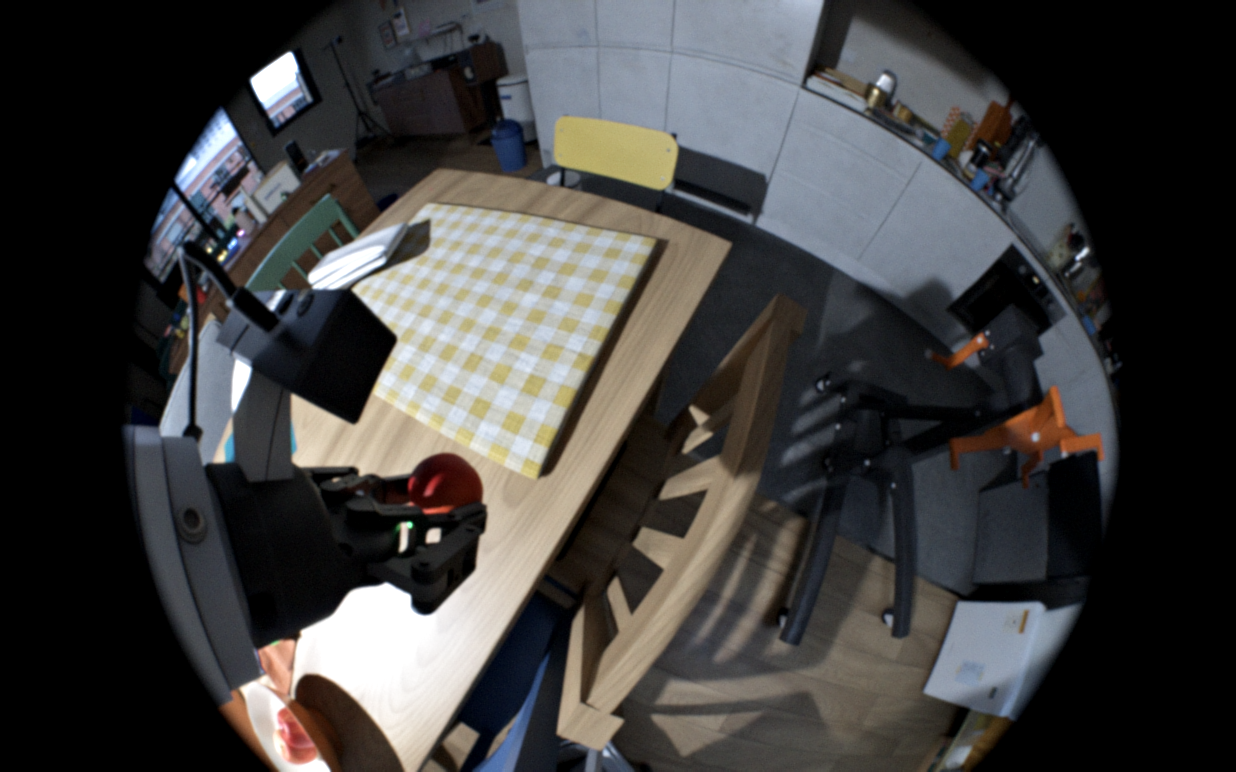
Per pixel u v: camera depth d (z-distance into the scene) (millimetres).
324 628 287
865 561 984
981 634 580
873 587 941
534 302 465
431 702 268
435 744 247
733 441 267
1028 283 648
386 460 388
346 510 114
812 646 878
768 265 1510
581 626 325
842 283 1491
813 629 904
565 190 596
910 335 1381
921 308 1332
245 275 745
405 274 500
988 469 1080
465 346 439
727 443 288
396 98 1688
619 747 758
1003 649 419
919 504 1050
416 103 1729
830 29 659
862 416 1206
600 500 659
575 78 1171
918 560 958
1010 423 339
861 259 1325
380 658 284
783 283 1466
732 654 892
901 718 665
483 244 519
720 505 215
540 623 564
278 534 65
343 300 60
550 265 493
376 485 175
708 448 1164
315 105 1534
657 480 556
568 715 157
